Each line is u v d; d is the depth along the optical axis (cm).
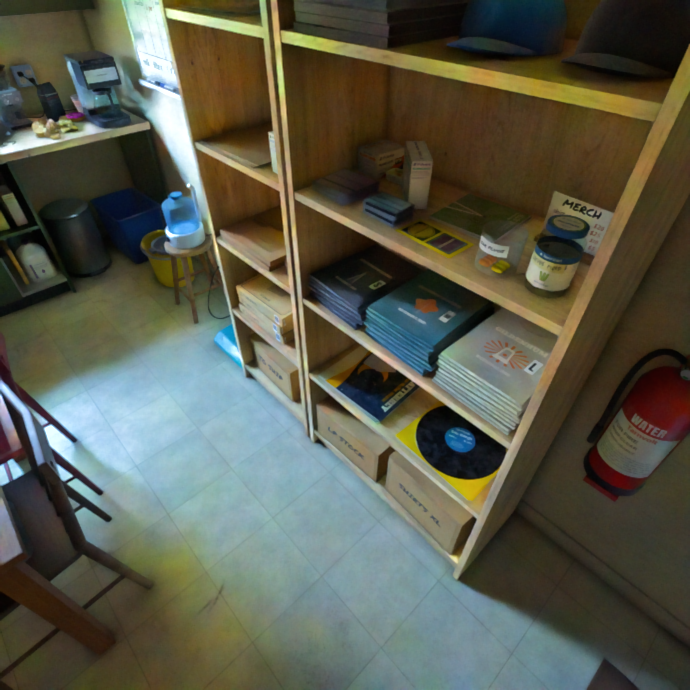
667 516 129.0
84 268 300.1
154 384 231.9
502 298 87.1
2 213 263.1
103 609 154.5
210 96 148.8
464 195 120.9
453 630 149.8
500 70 68.4
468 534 159.6
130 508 181.7
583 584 160.4
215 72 146.1
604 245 67.7
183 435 208.2
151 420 214.7
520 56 75.8
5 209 261.8
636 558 145.3
